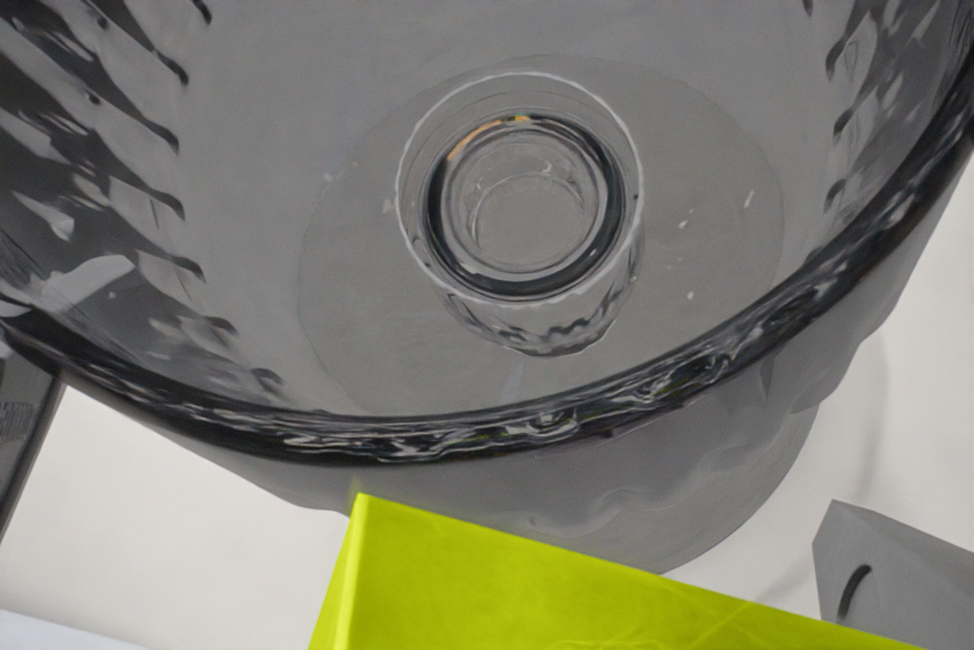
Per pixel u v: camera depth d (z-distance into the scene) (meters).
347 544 0.076
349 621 0.070
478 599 0.074
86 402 0.267
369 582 0.072
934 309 0.258
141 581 0.261
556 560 0.078
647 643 0.074
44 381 0.140
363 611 0.070
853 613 0.160
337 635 0.069
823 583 0.167
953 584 0.139
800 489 0.255
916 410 0.255
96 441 0.266
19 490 0.145
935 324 0.258
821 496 0.254
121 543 0.262
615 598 0.077
